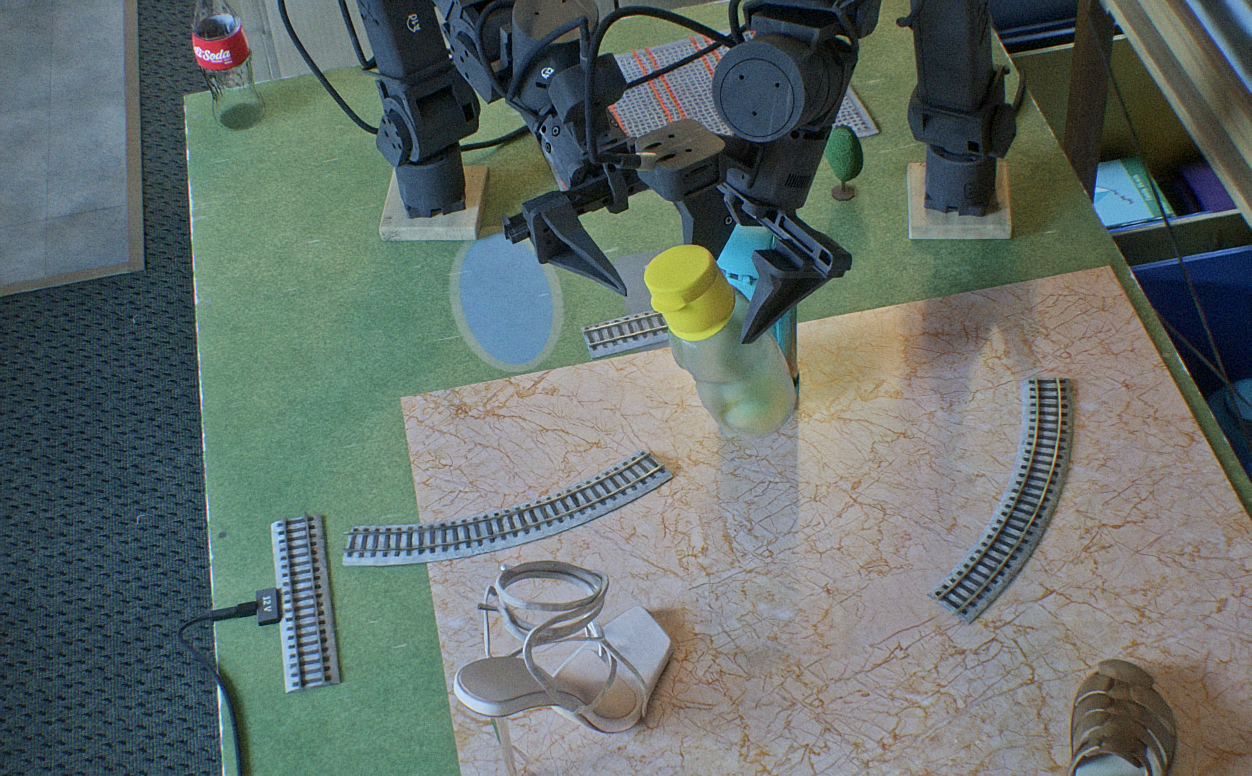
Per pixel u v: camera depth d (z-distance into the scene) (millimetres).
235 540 1579
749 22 1282
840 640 1460
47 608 2489
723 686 1439
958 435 1592
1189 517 1514
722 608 1489
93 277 2923
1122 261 1723
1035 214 1775
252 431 1663
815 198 1814
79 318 2868
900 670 1437
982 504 1540
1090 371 1630
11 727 2363
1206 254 2363
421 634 1498
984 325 1678
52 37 3377
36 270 2948
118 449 2676
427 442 1634
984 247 1750
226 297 1784
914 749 1388
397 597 1525
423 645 1491
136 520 2582
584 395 1658
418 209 1806
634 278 1758
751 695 1432
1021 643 1444
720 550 1529
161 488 2619
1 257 2976
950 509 1539
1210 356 2482
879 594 1487
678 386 1656
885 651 1449
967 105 1634
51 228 3014
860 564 1508
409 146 1732
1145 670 1419
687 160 1250
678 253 1338
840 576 1502
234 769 1425
